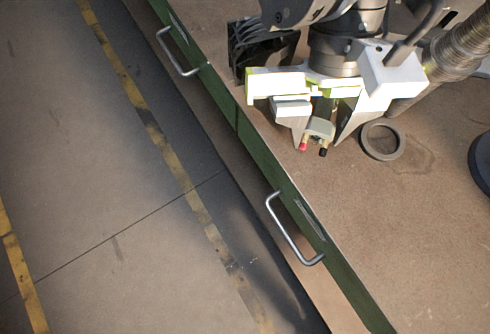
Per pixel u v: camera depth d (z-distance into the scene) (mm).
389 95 176
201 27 388
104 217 1162
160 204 1181
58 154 1247
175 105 1329
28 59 1403
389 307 280
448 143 337
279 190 459
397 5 370
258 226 1156
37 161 1236
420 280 288
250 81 249
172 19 509
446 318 278
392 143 336
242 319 1048
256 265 1109
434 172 325
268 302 1067
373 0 198
